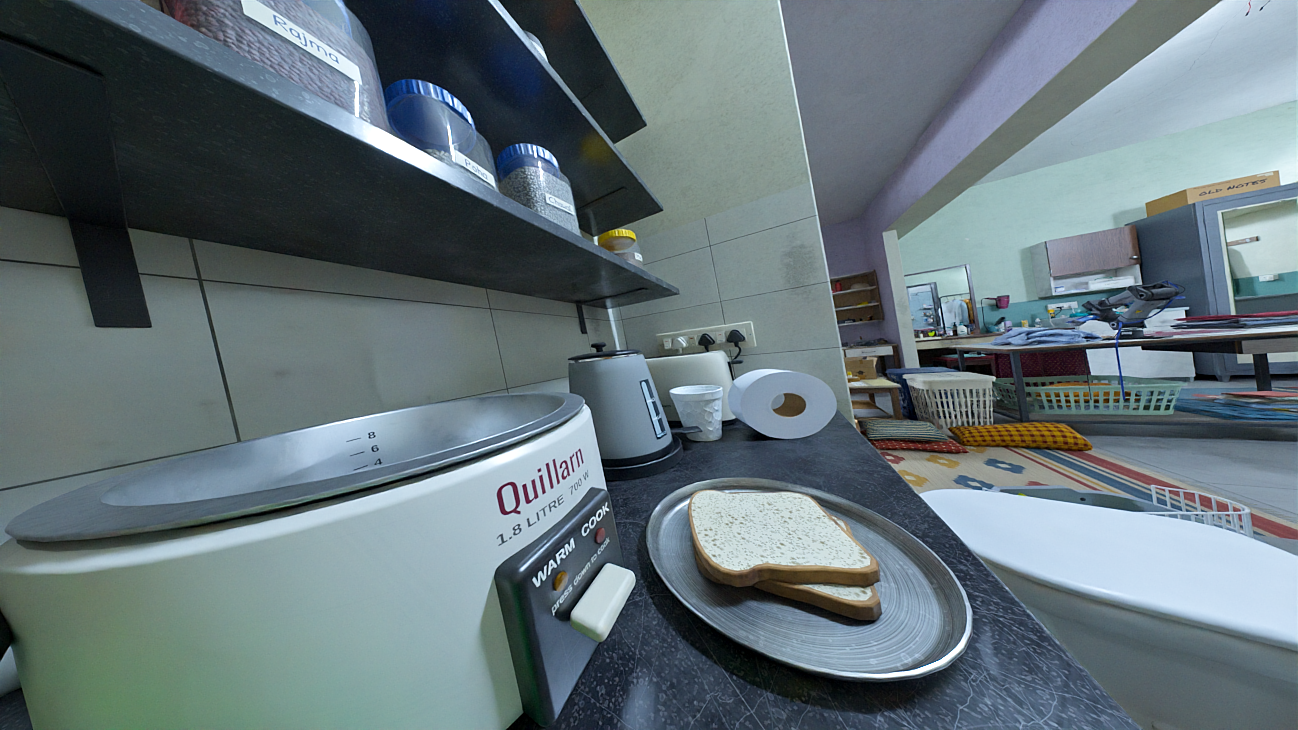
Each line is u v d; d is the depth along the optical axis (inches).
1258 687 17.38
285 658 3.13
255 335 10.54
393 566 3.56
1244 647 15.14
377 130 6.82
